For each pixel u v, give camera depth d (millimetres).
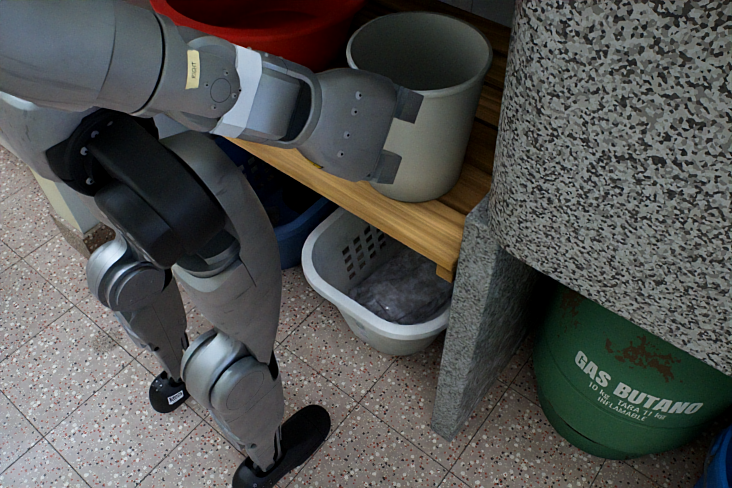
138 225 485
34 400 1130
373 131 474
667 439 894
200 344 748
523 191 540
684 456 1048
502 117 525
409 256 1268
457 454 1055
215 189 514
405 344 1098
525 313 1028
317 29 853
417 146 721
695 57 367
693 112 390
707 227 440
